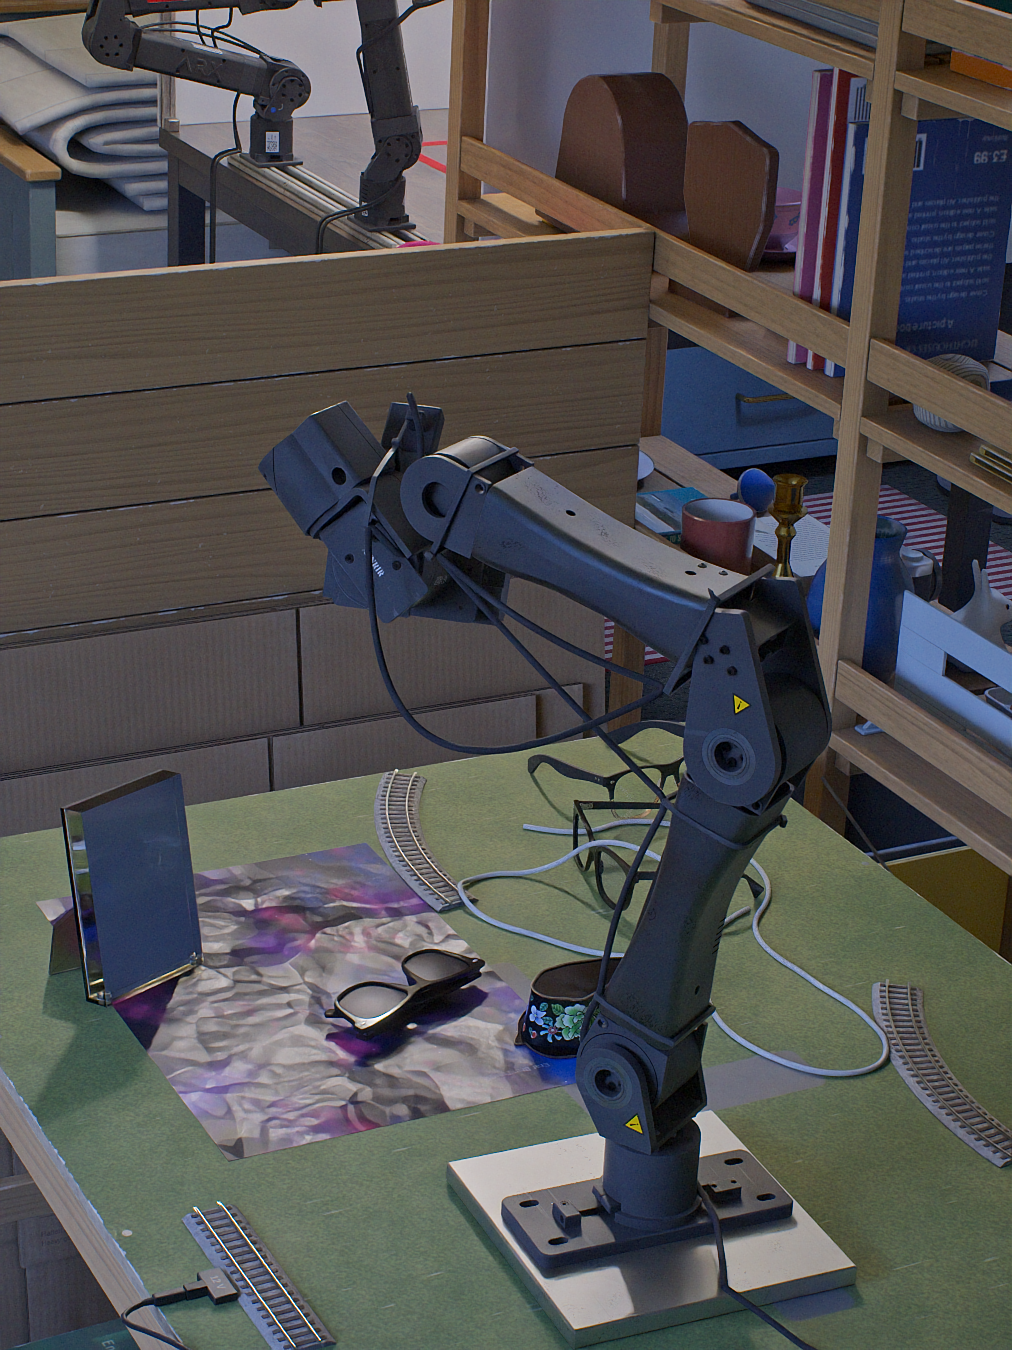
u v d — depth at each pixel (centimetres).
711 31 357.0
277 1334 185.4
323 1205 199.8
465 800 259.9
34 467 277.5
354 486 189.4
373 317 288.0
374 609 186.7
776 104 365.3
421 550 189.5
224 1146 206.0
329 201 397.4
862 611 279.1
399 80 377.3
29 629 284.0
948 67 261.6
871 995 230.5
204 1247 194.2
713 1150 205.6
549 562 181.9
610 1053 190.3
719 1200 197.9
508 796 261.1
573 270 296.5
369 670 294.7
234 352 282.5
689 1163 193.9
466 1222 198.7
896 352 263.8
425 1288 191.4
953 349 285.9
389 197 383.0
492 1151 207.0
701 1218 195.9
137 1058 216.5
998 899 361.4
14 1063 215.1
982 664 270.0
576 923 239.4
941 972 234.5
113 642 281.3
